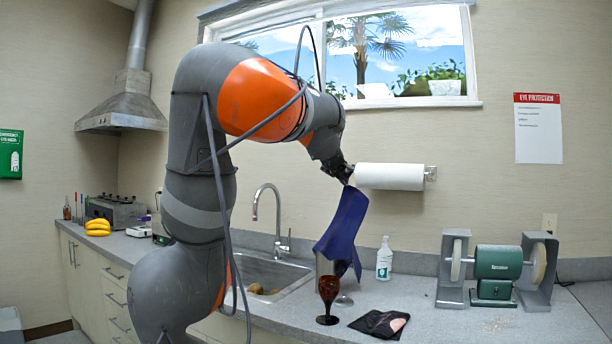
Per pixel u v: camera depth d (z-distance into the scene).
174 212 0.467
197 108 0.440
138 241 1.531
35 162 1.596
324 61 1.599
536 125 1.004
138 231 1.589
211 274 0.555
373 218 1.319
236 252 1.510
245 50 0.438
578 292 0.778
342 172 0.997
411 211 1.244
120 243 1.437
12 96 1.377
